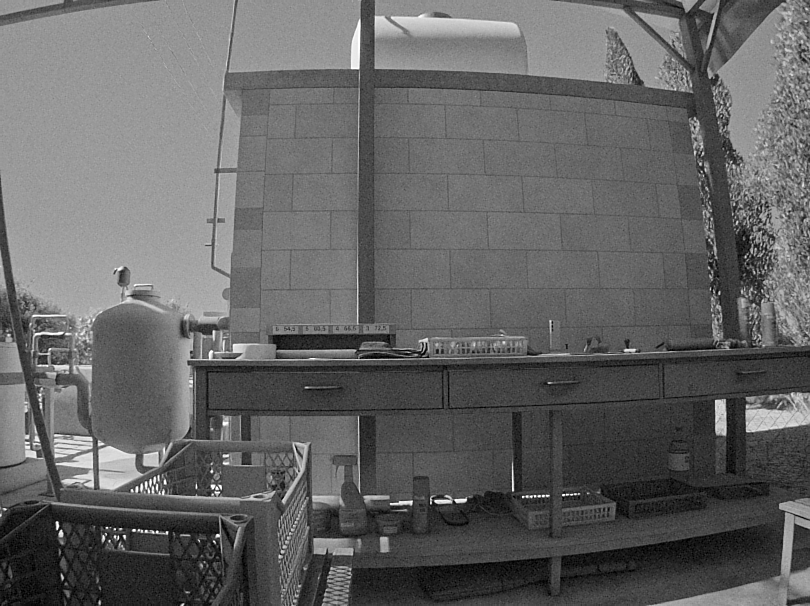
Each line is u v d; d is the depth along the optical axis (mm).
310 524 1154
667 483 1986
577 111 2563
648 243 2504
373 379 1575
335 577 1054
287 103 2476
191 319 2764
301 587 956
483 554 1537
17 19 2344
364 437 2184
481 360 1576
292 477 1204
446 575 1732
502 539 1600
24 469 2666
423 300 2405
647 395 1619
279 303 2365
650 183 2543
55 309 21459
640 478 2369
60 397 4708
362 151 2323
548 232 2477
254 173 2426
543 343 2415
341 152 2462
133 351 2468
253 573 599
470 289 2423
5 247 1427
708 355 1622
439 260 2430
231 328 2339
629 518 1710
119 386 2431
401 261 2419
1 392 2560
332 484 2288
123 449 2504
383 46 3110
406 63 3129
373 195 2303
